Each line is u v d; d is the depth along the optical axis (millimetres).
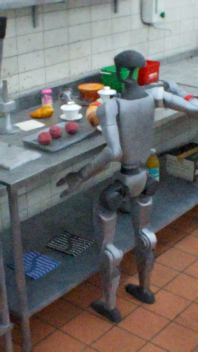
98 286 3078
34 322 2793
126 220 3247
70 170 3515
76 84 3321
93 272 2781
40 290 2621
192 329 2721
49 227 3183
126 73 3254
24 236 3092
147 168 3549
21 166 2311
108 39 3474
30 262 2829
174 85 2624
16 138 2624
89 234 3104
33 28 2967
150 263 2852
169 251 3402
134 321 2791
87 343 2642
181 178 3882
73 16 3179
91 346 2622
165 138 4298
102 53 3464
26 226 3196
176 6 3966
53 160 2365
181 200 3473
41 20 2996
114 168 3876
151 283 3095
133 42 3680
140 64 2337
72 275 2735
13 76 2948
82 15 3235
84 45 3317
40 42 3034
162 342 2638
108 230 2625
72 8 3155
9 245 3004
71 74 3295
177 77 3703
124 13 3530
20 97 2999
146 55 3831
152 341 2647
